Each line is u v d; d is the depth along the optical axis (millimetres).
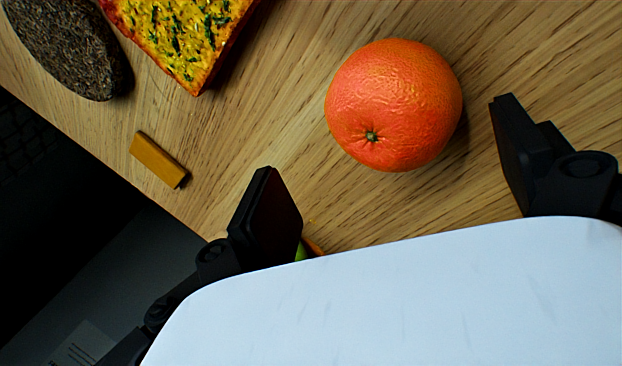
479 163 219
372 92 165
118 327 1517
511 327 55
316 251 366
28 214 1394
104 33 287
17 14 314
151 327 114
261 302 82
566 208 81
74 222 1852
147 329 119
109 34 291
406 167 184
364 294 72
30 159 1020
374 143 181
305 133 269
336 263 84
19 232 1429
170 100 317
